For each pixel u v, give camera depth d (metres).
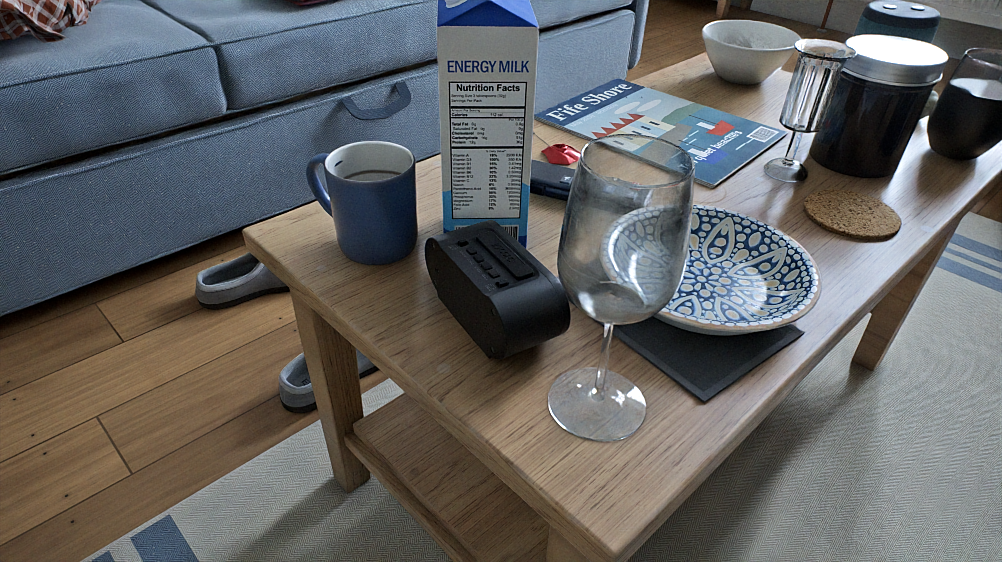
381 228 0.619
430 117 1.576
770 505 0.934
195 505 0.909
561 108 0.957
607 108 0.962
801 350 0.570
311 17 1.290
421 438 0.836
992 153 0.886
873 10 0.846
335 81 1.352
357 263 0.652
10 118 1.001
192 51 1.138
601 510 0.440
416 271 0.644
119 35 1.133
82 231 1.148
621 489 0.454
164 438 1.004
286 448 0.988
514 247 0.566
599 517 0.436
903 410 1.084
